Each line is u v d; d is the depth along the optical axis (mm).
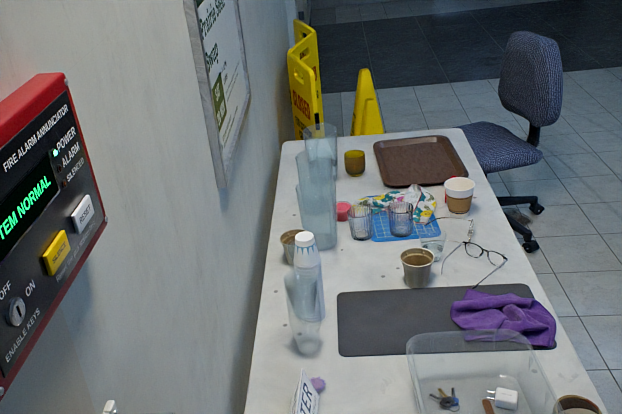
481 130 3200
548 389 1409
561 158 3967
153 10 1078
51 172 592
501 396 1364
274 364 1549
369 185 2315
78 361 701
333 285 1803
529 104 2989
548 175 3792
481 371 1469
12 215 521
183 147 1205
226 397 1443
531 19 6820
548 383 1423
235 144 1653
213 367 1333
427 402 1403
